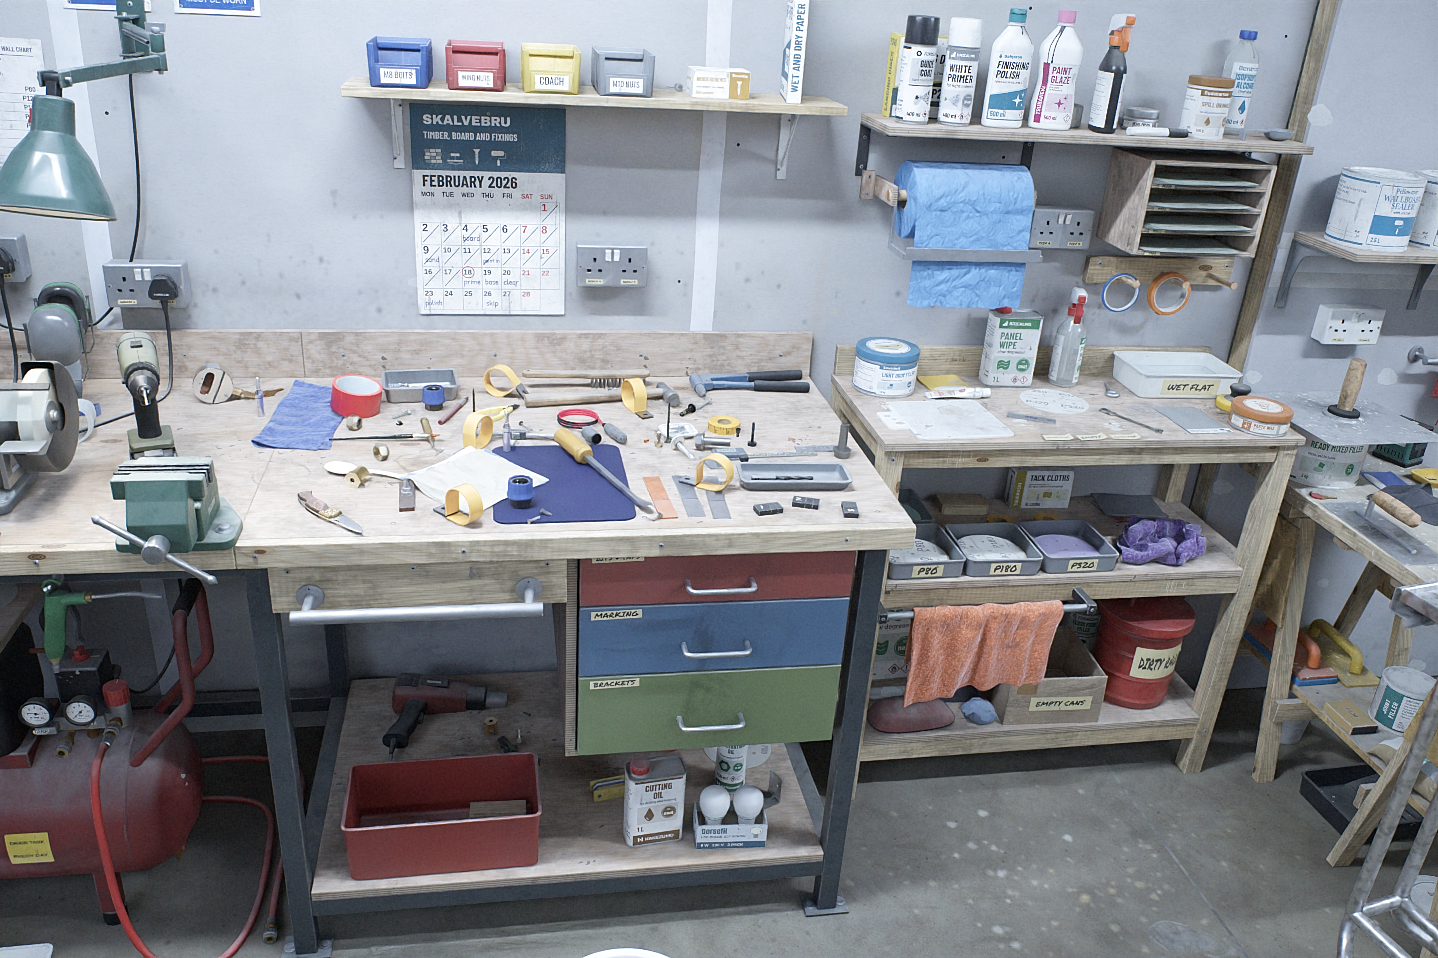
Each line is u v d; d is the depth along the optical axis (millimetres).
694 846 2220
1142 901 2368
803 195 2386
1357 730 2529
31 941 2097
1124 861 2474
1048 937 2265
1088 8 2322
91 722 1963
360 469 1903
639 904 2282
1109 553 2493
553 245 2336
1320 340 2624
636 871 2160
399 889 2080
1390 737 2536
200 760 2216
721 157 2323
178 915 2178
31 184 1480
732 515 1890
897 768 2720
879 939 2236
